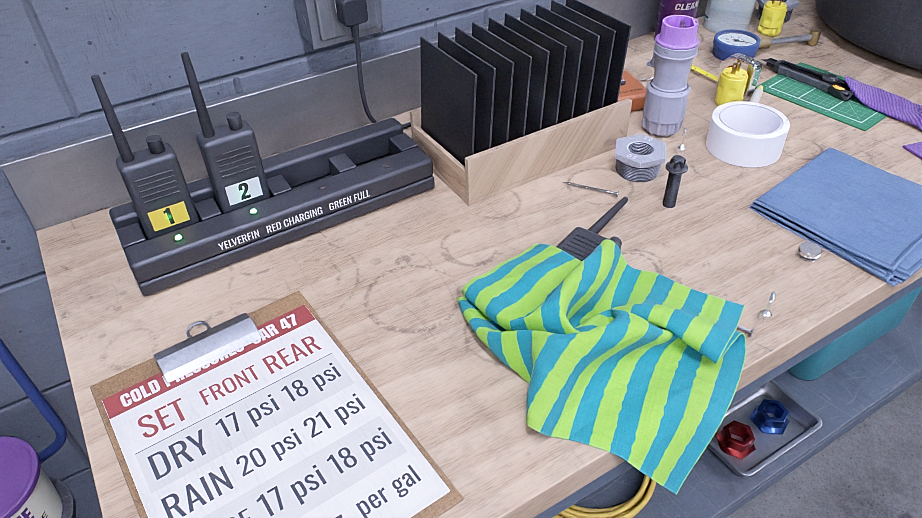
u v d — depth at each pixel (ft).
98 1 2.643
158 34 2.821
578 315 2.387
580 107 3.065
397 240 2.772
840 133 3.264
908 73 3.690
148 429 2.102
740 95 3.421
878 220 2.703
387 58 3.323
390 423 2.089
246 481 1.957
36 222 2.875
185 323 2.460
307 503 1.899
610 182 3.025
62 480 3.837
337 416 2.115
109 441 2.093
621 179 3.040
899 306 5.006
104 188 2.947
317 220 2.778
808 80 3.597
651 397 2.131
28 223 2.965
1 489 2.756
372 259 2.689
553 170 3.085
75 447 3.758
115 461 2.039
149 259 2.484
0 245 2.954
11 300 3.113
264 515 1.877
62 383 3.492
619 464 2.115
